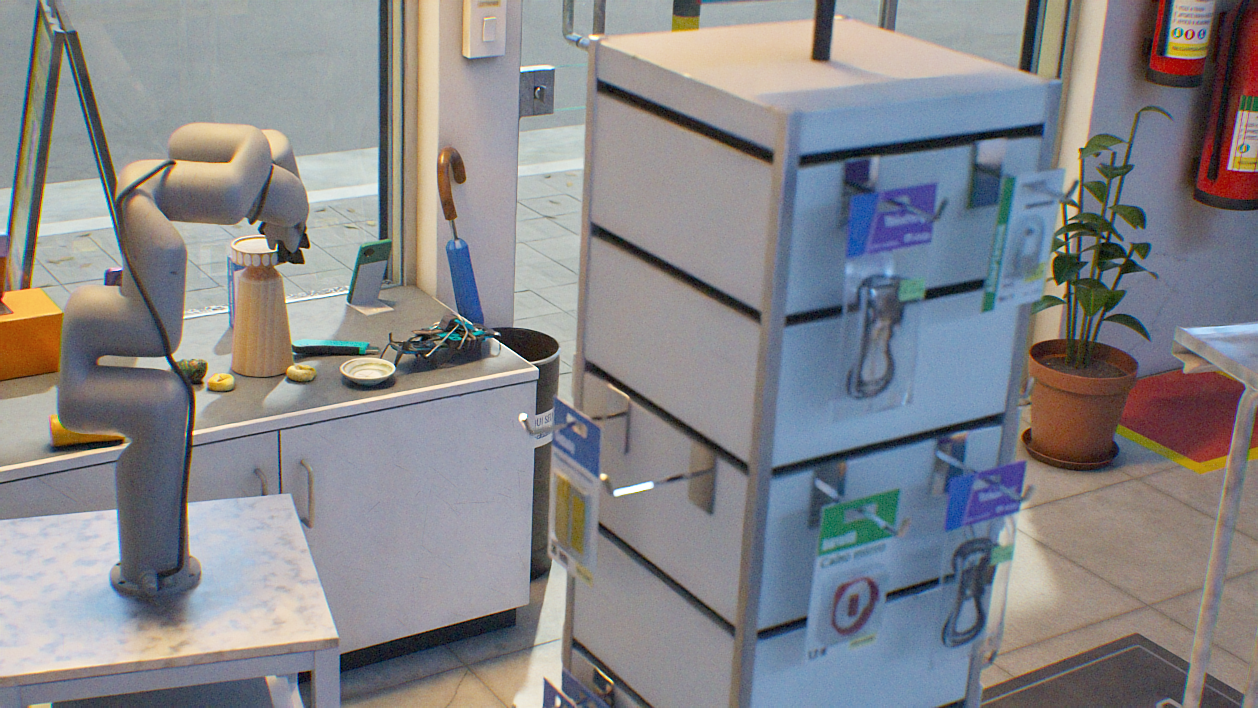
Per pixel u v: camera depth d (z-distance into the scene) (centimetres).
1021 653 352.8
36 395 306.2
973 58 144.2
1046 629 362.0
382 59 365.7
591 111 145.7
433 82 346.7
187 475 249.3
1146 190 467.2
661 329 142.4
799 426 134.9
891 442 142.1
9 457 283.4
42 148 426.1
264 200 271.9
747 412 134.2
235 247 312.2
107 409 243.0
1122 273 427.4
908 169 132.0
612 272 147.3
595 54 143.8
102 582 254.9
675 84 135.3
